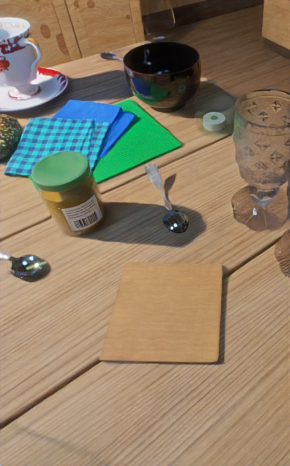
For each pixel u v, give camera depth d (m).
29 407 0.326
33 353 0.356
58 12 1.832
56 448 0.303
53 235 0.459
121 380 0.340
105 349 0.356
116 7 2.000
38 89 0.684
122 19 2.057
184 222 0.468
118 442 0.306
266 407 0.326
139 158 0.562
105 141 0.583
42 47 1.882
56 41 1.908
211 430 0.313
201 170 0.550
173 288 0.404
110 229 0.467
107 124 0.605
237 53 2.564
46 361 0.351
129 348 0.357
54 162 0.421
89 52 2.039
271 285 0.413
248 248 0.449
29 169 0.534
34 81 0.715
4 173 0.531
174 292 0.400
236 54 2.552
